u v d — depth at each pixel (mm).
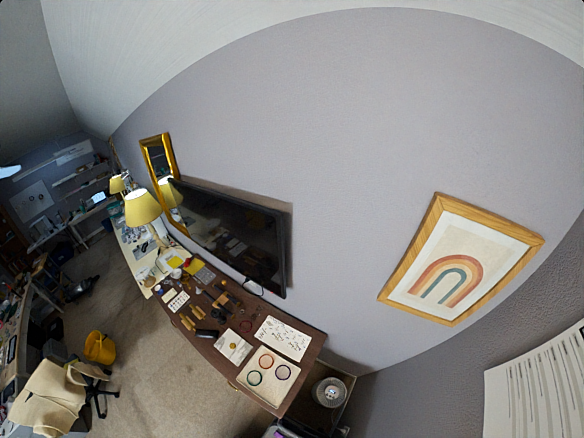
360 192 336
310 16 178
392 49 162
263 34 232
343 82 234
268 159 416
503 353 156
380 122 243
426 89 172
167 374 1013
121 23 156
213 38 257
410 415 309
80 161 1950
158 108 562
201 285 1024
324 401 775
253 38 245
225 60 304
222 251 739
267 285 667
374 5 125
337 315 644
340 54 205
